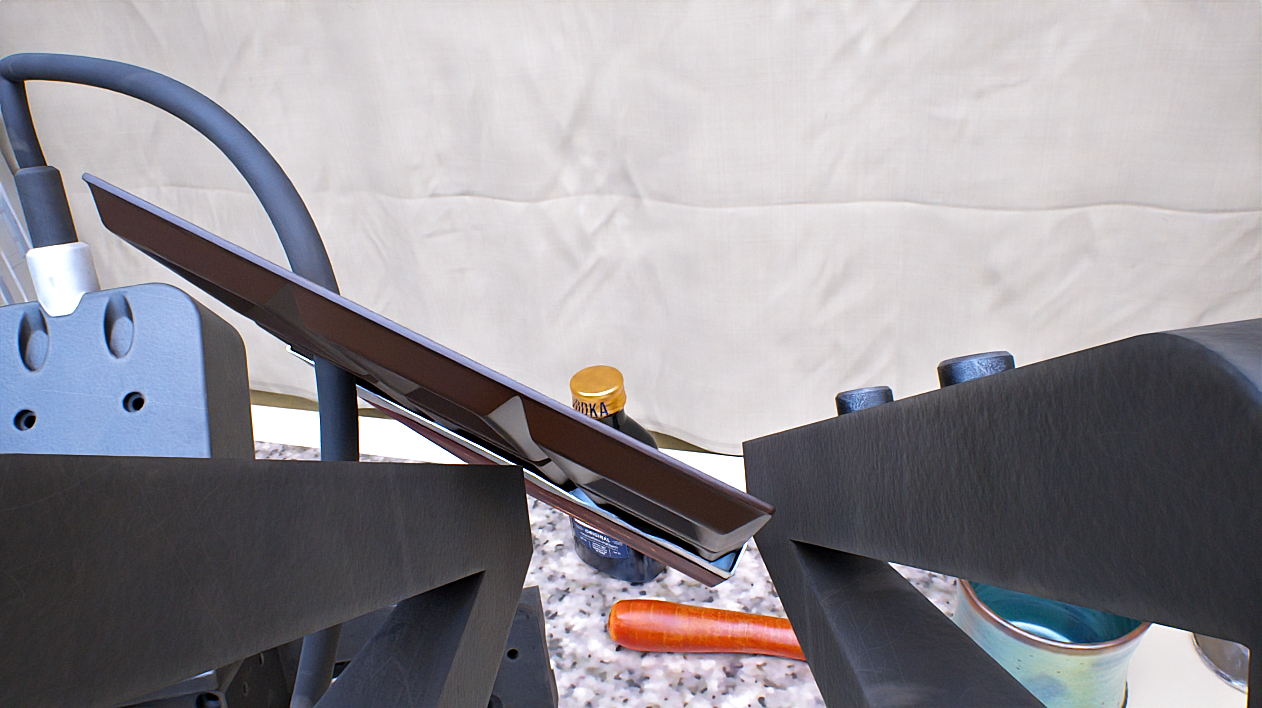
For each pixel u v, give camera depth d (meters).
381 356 0.075
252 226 0.726
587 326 0.681
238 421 0.192
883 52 0.519
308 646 0.125
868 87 0.530
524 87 0.587
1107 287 0.553
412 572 0.067
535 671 0.226
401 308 0.732
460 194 0.651
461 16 0.575
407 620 0.080
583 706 0.516
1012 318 0.569
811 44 0.523
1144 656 0.504
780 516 0.086
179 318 0.180
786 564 0.086
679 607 0.534
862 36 0.516
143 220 0.079
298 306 0.076
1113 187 0.522
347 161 0.671
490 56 0.580
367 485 0.060
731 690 0.514
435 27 0.588
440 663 0.074
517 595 0.095
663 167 0.588
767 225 0.586
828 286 0.602
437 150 0.636
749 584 0.577
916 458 0.051
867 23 0.512
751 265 0.602
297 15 0.618
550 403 0.071
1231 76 0.468
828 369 0.635
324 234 0.709
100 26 0.676
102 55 0.688
